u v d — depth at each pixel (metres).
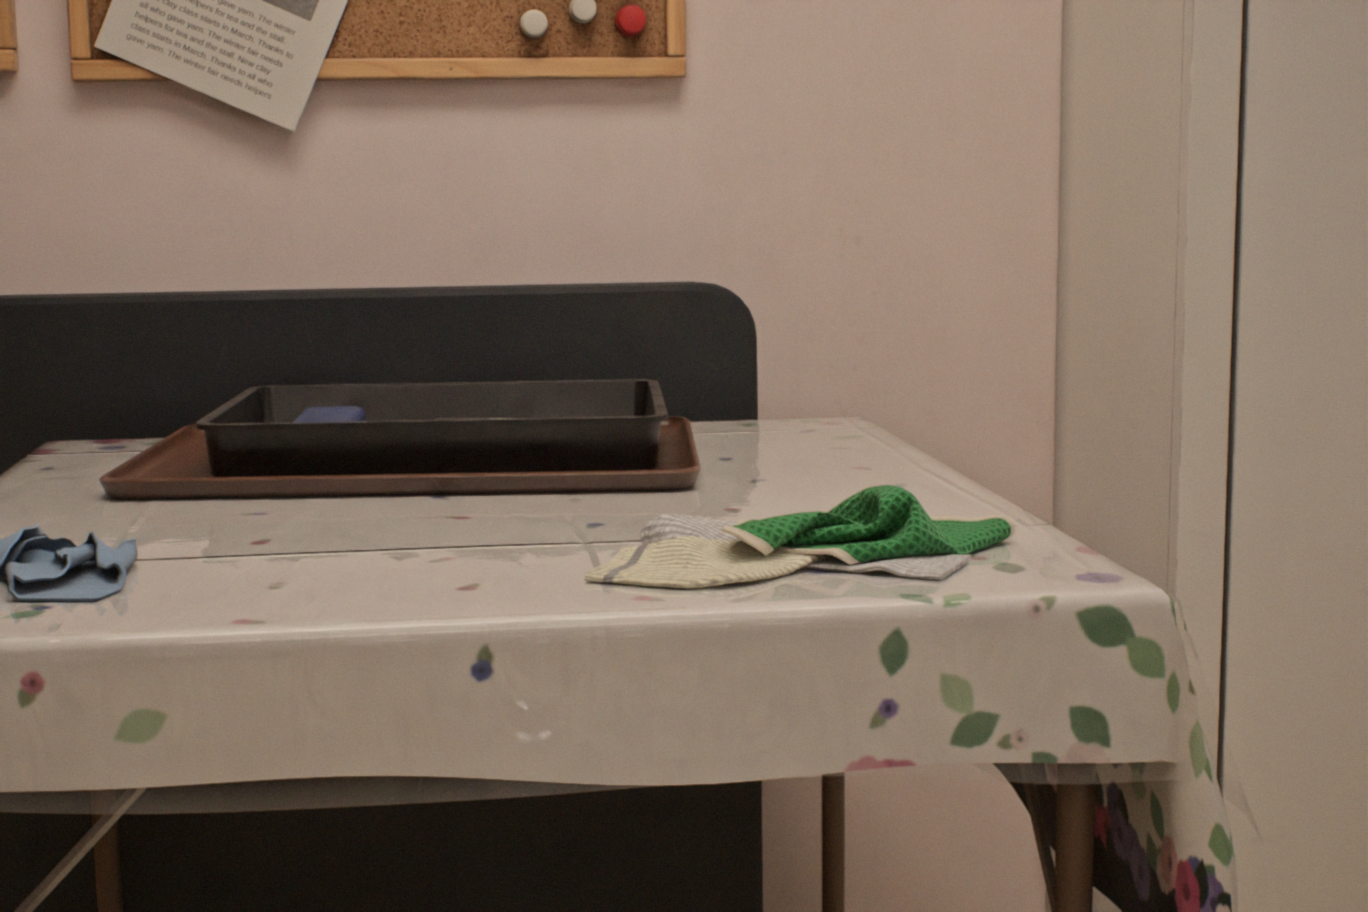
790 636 1.021
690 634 1.014
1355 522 1.696
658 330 1.845
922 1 1.910
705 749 1.022
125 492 1.365
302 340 1.801
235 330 1.792
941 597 1.039
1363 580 1.705
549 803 1.890
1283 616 1.700
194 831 1.846
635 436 1.405
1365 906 1.756
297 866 1.864
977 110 1.934
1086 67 1.862
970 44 1.923
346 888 1.873
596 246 1.904
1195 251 1.635
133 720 0.980
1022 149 1.947
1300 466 1.680
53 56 1.806
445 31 1.836
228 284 1.861
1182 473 1.664
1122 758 1.056
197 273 1.855
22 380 1.771
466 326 1.820
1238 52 1.612
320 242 1.867
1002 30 1.925
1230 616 1.693
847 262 1.941
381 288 1.812
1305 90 1.628
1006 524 1.179
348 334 1.806
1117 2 1.774
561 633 1.004
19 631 0.987
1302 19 1.618
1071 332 1.931
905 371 1.967
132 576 1.117
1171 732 1.058
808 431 1.681
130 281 1.848
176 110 1.829
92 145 1.824
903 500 1.126
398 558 1.159
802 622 1.021
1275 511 1.684
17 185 1.820
